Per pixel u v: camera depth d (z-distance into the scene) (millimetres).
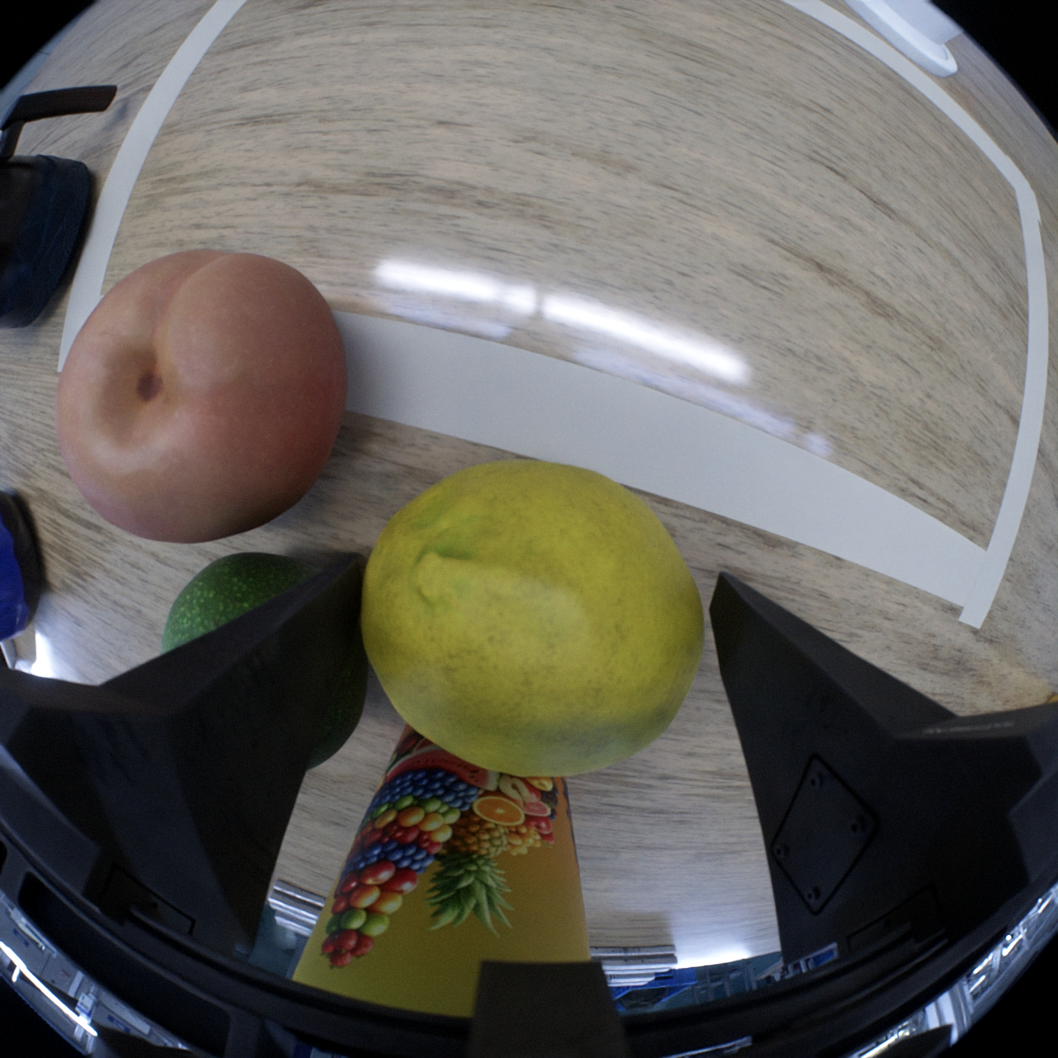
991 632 155
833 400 130
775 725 67
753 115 99
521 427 139
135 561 162
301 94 102
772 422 134
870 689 51
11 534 137
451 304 129
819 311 121
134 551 160
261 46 89
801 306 121
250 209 118
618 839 196
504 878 90
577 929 87
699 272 121
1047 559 139
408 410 139
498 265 125
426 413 139
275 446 89
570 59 97
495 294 128
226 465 81
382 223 121
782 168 105
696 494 143
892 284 113
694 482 142
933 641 157
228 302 71
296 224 120
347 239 123
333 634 84
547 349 132
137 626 173
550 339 131
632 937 240
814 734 57
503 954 69
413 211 119
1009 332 107
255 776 59
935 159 85
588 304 127
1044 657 161
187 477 77
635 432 138
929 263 107
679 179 112
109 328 63
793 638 66
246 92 98
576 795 186
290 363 84
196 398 73
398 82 102
